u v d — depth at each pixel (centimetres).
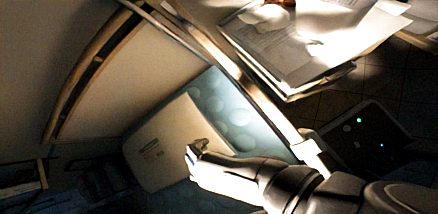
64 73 40.8
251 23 46.8
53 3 23.8
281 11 41.4
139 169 64.1
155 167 59.6
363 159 71.9
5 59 28.2
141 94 66.2
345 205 6.7
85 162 130.4
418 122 74.6
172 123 57.2
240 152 58.9
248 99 60.3
